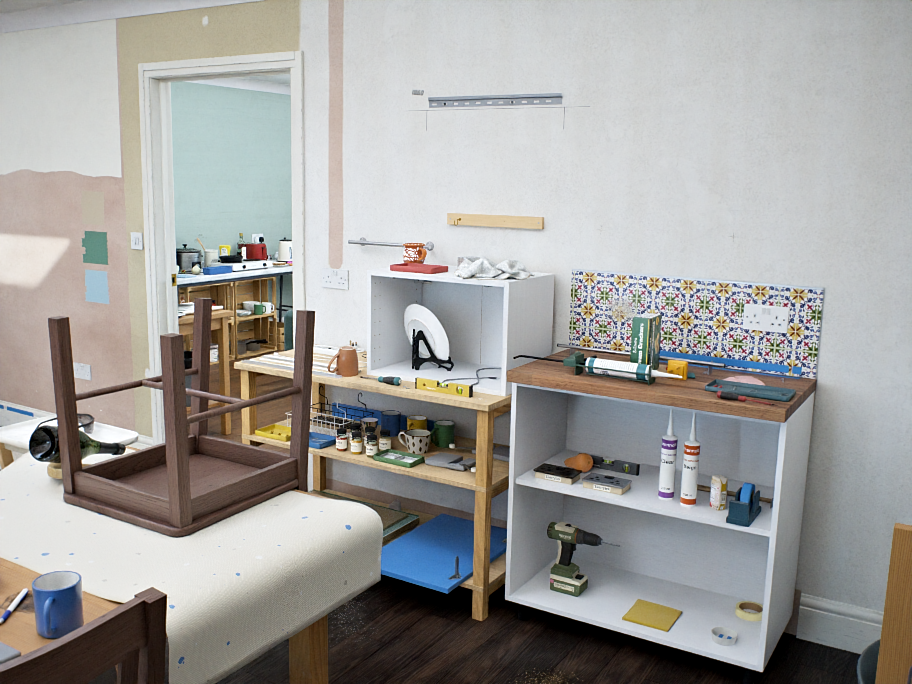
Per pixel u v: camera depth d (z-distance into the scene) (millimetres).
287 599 1888
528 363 3124
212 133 7840
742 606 3096
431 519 3739
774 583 2720
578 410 3409
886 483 2896
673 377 2804
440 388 3171
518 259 3477
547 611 3102
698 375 2983
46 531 2004
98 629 1260
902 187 2747
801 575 3083
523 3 3311
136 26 4384
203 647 1689
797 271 2946
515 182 3436
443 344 3392
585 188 3291
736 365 3089
